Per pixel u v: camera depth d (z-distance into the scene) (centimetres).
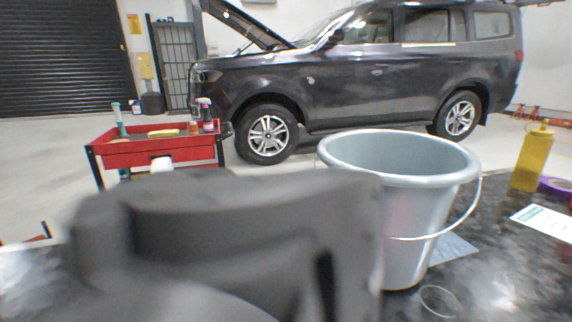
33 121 605.5
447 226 69.9
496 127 470.6
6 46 563.0
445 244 63.1
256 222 6.3
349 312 9.1
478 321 44.8
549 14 475.8
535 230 67.5
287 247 6.4
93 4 575.2
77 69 609.9
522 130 448.7
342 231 8.5
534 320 44.8
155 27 615.1
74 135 479.6
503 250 60.9
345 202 8.5
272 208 6.5
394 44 308.5
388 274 48.0
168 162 41.6
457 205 79.6
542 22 487.1
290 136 312.6
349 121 327.9
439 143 53.8
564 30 458.1
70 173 313.7
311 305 5.7
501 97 377.2
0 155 381.8
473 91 390.7
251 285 5.4
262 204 6.4
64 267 58.7
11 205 245.1
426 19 470.9
